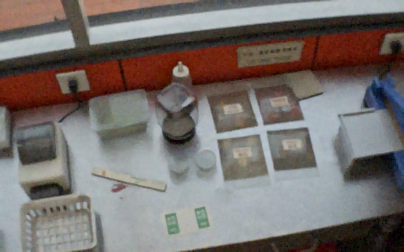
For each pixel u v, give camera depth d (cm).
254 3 157.7
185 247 129.7
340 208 134.4
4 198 138.4
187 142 147.6
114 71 150.4
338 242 196.4
